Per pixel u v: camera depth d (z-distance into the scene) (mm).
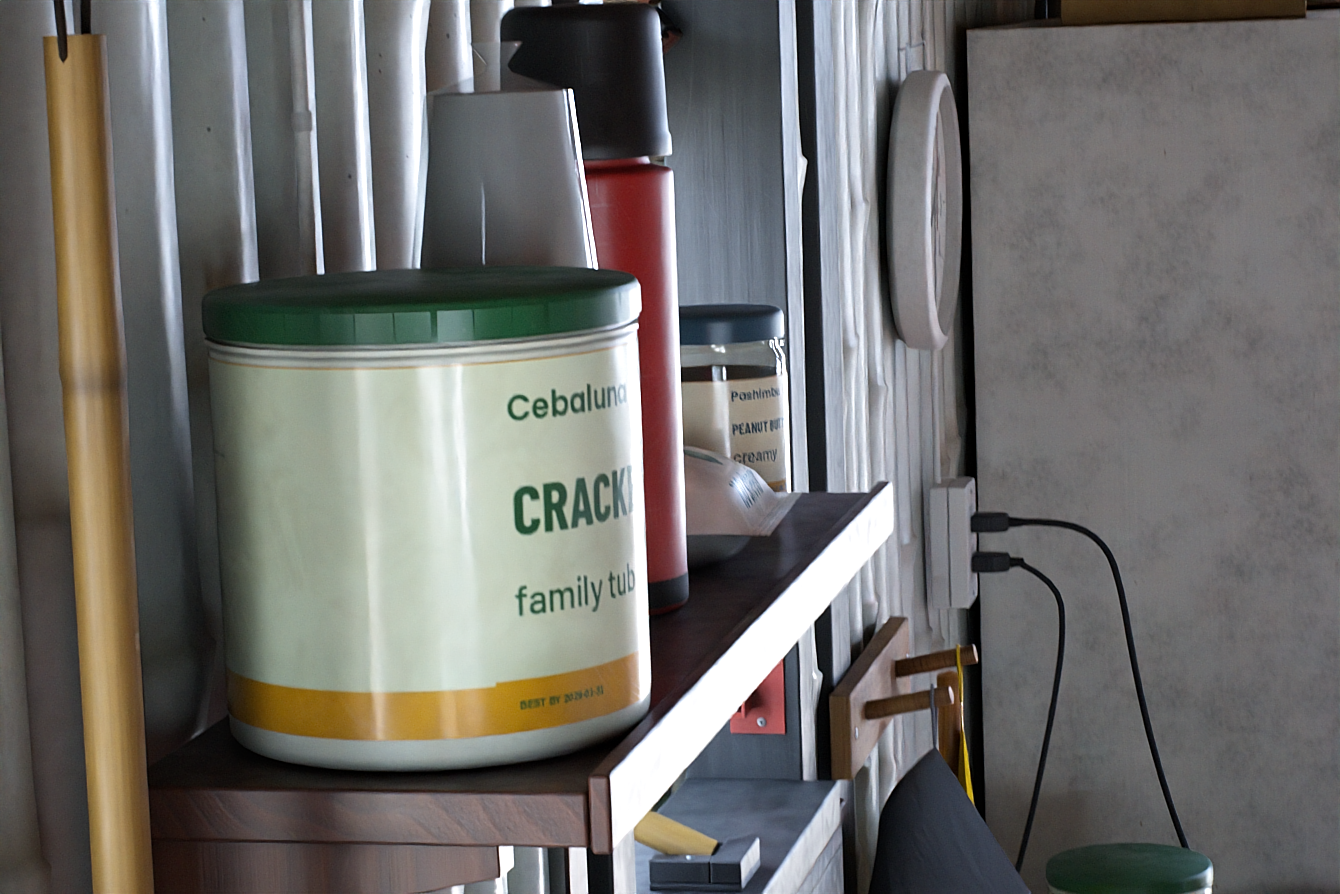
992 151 3563
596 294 1183
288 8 1374
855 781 2908
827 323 2696
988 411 3603
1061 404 3586
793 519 1715
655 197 1439
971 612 3732
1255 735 3593
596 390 1187
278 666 1187
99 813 1062
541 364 1167
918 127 3034
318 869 1170
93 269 1038
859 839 2921
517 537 1169
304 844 1169
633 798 1175
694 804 2503
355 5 1494
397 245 1568
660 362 1448
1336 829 3589
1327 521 3546
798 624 1507
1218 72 3504
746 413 1701
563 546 1180
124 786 1060
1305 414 3535
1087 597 3609
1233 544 3569
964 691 3663
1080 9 3560
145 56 1243
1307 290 3516
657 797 1214
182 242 1321
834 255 2733
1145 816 3629
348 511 1163
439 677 1168
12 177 1144
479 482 1162
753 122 2508
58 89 1032
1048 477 3600
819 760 2726
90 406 1043
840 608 2750
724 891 2257
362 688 1171
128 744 1059
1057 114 3544
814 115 2654
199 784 1174
